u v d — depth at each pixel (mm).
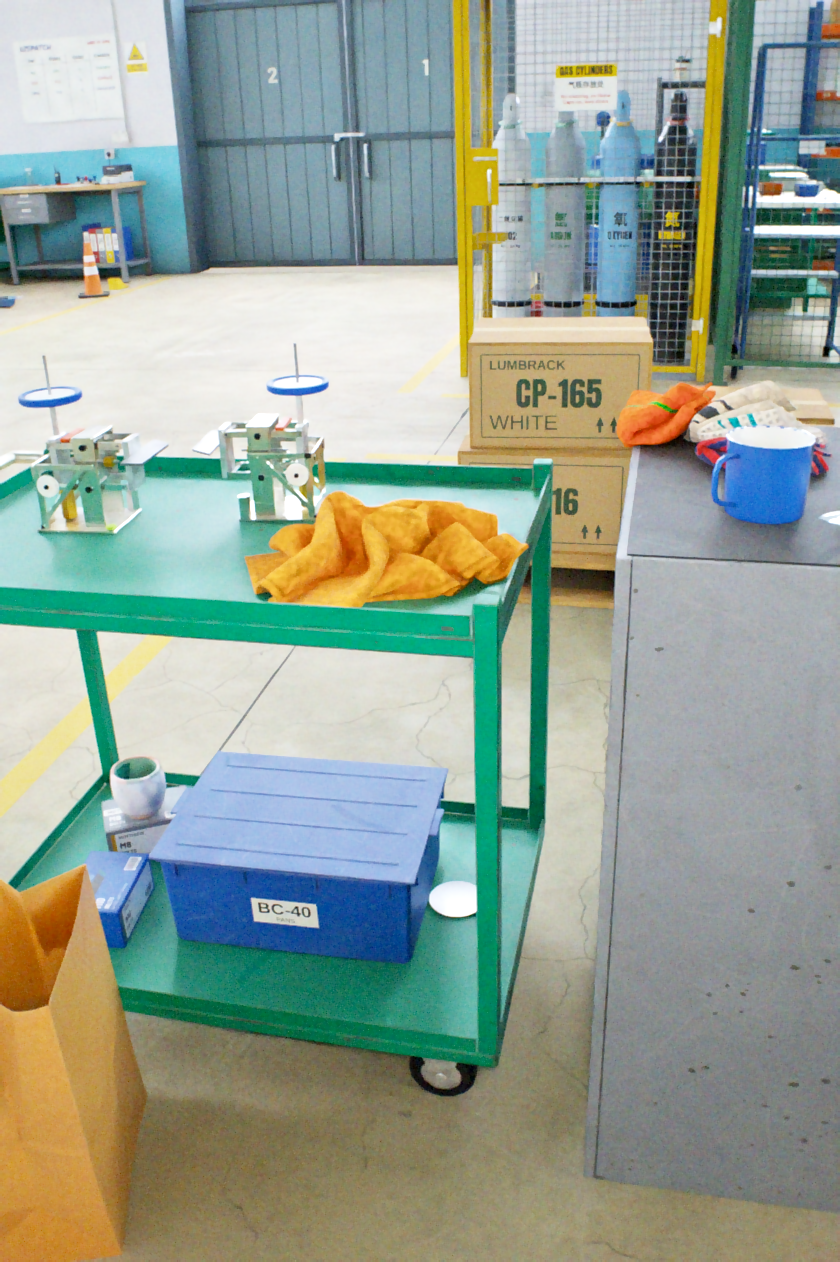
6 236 10362
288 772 1787
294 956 1632
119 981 1591
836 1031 1245
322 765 1803
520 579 1347
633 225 5898
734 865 1179
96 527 1537
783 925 1199
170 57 9931
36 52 10155
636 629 1087
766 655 1069
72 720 2622
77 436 1491
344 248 10713
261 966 1614
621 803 1177
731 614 1059
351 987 1569
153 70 10017
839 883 1160
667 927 1234
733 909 1204
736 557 1047
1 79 10348
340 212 10572
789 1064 1281
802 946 1205
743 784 1135
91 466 1486
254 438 1509
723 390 3642
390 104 10050
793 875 1169
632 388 2951
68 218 10521
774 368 5685
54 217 10278
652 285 6027
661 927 1235
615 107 5213
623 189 5798
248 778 1774
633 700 1121
